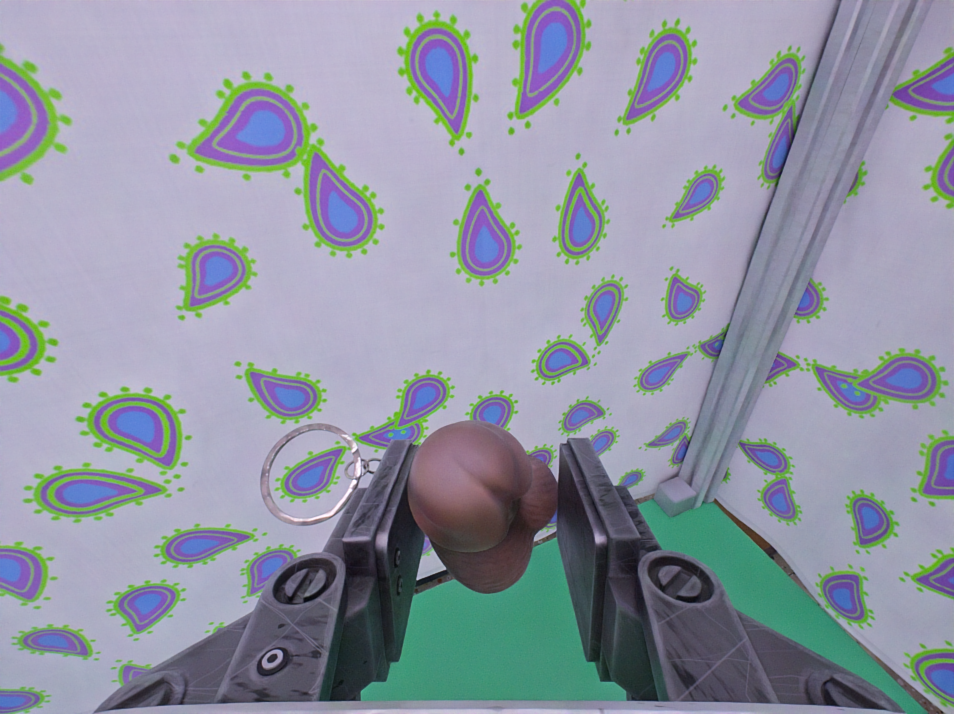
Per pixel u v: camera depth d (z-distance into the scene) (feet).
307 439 0.893
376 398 0.905
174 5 0.501
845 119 0.807
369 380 0.874
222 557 0.946
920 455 0.914
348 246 0.716
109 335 0.638
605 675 0.254
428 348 0.880
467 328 0.882
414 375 0.906
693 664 0.168
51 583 0.812
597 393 1.171
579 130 0.742
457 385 0.958
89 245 0.576
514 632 1.195
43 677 0.955
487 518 0.204
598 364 1.107
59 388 0.646
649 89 0.768
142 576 0.886
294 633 0.184
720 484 1.494
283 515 0.391
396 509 0.262
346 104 0.609
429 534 0.228
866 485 1.041
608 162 0.805
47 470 0.700
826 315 1.029
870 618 1.099
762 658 0.188
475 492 0.198
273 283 0.705
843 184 0.890
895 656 1.072
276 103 0.582
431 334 0.864
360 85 0.602
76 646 0.921
